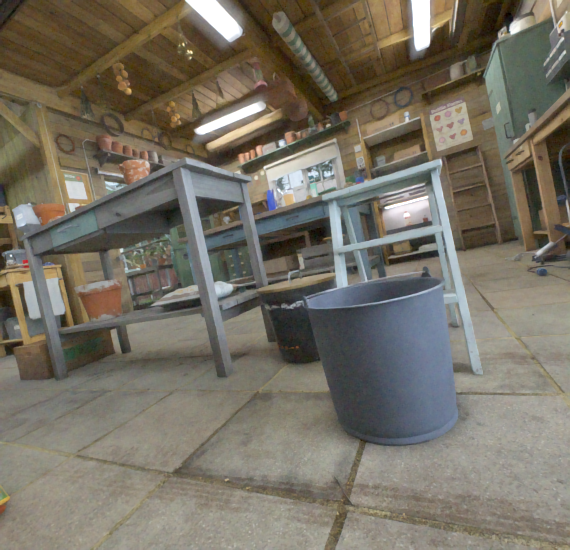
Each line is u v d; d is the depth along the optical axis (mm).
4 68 3133
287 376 993
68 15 2634
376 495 454
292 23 3148
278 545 407
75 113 3737
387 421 549
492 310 1227
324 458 560
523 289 1439
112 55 3107
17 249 3649
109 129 4032
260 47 3017
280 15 2755
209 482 562
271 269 2904
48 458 789
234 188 1400
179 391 1070
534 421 537
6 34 2729
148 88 3853
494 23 3620
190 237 1108
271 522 446
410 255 4540
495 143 3930
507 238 3991
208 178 1240
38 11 2554
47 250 1574
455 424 575
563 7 2358
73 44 2960
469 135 4041
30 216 3293
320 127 4766
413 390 534
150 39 2843
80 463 731
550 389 619
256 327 1917
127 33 2925
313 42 3465
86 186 3733
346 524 417
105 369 1661
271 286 1194
